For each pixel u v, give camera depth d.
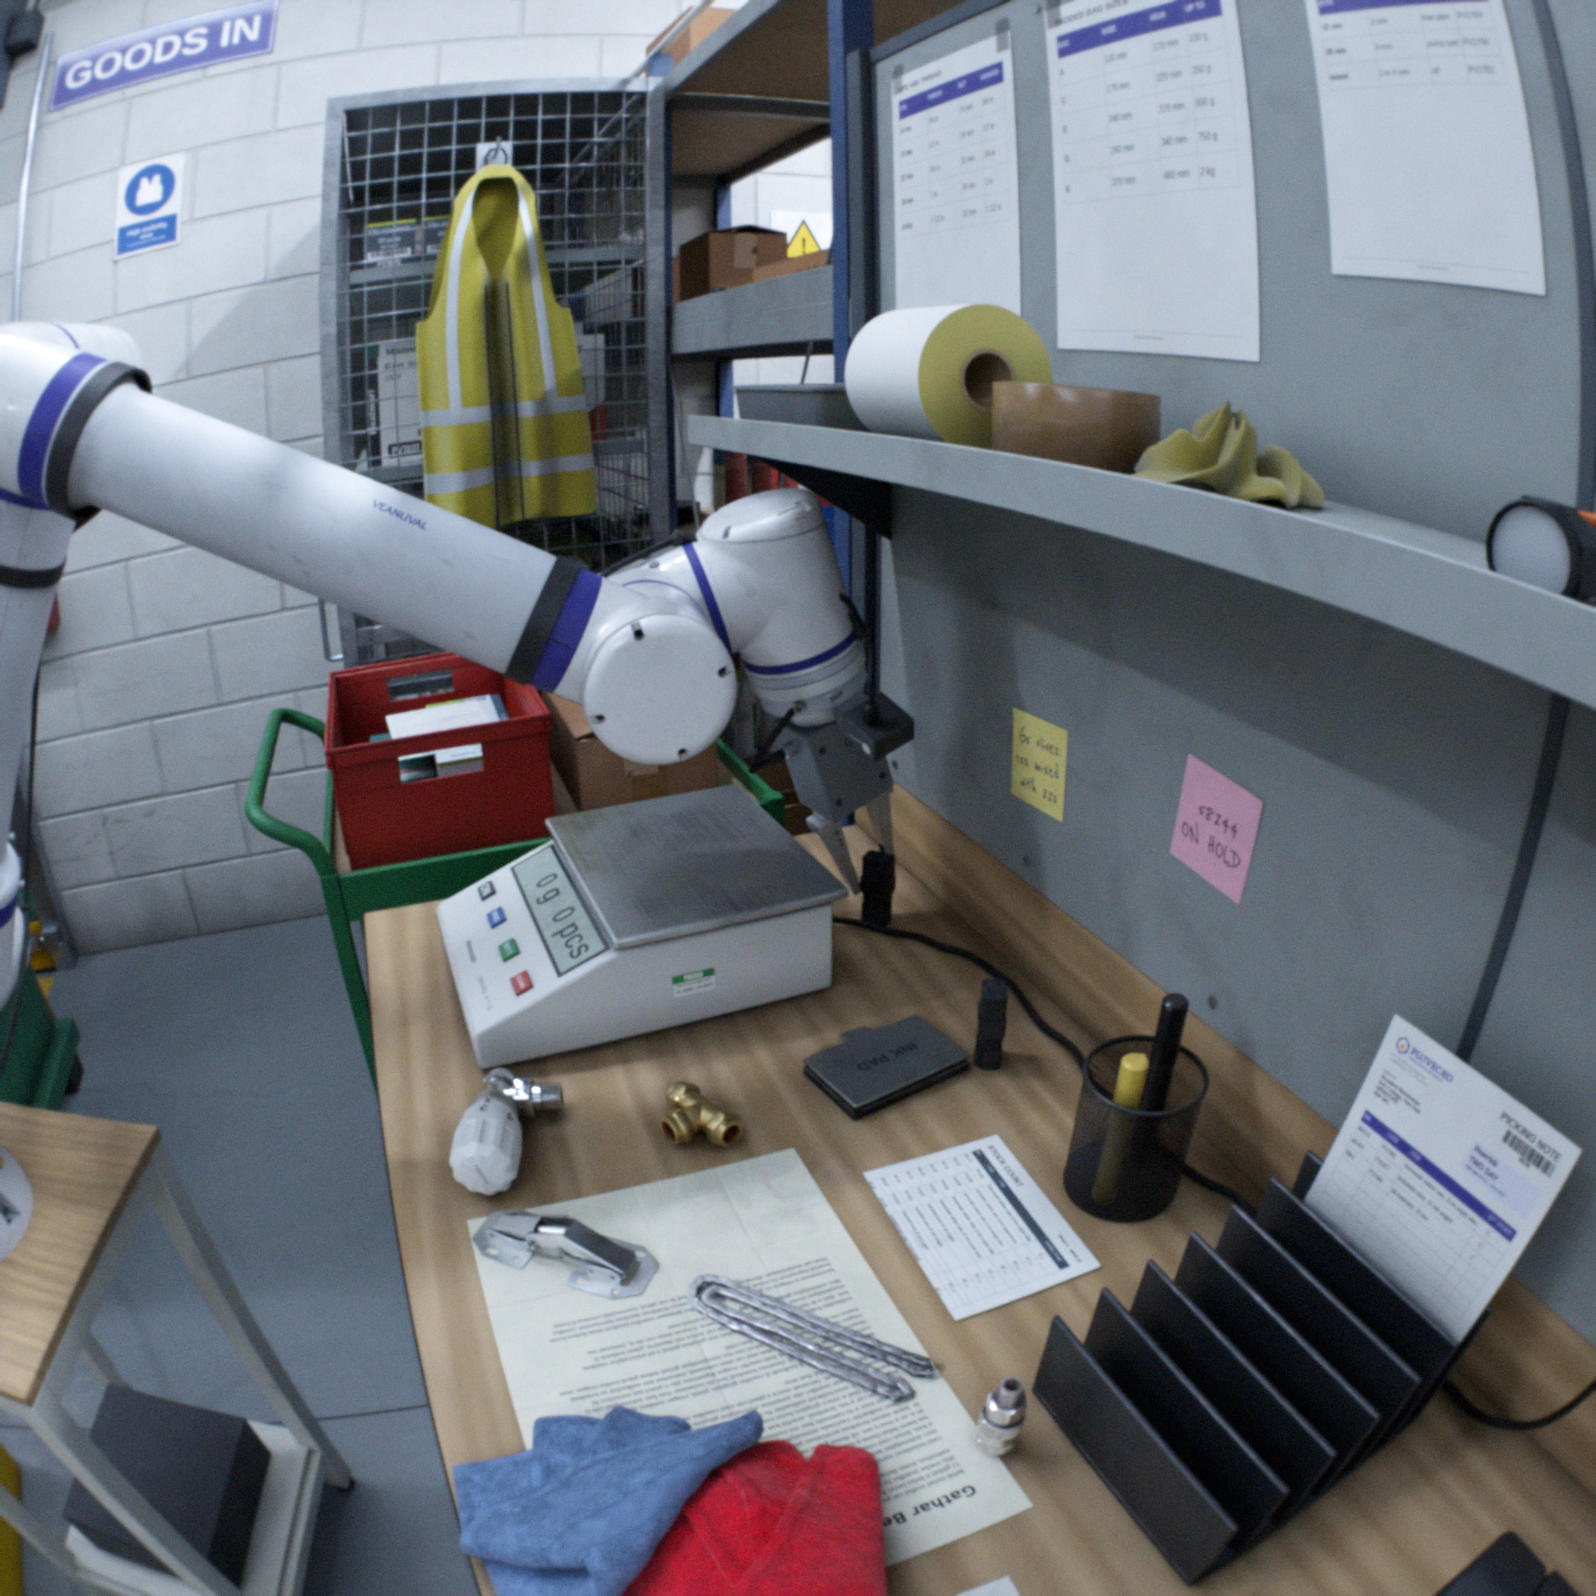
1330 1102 0.572
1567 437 0.345
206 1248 0.949
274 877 2.722
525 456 1.579
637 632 0.650
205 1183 1.765
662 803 1.019
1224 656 0.620
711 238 1.848
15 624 0.669
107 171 1.774
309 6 1.802
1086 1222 0.634
